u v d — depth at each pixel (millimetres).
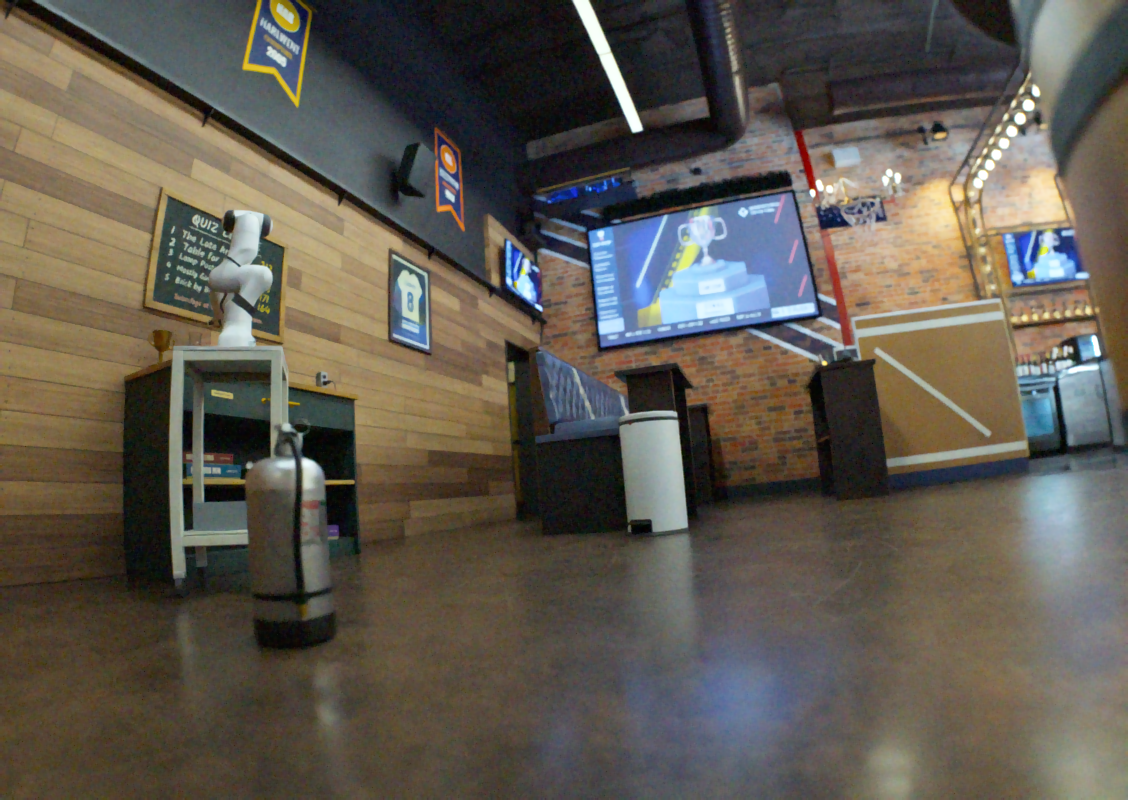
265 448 2853
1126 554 842
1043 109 405
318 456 3049
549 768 510
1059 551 1030
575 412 3958
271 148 3011
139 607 1325
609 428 3414
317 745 564
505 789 470
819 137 7468
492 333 5905
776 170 6407
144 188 2217
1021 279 5929
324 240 3519
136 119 2144
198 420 1917
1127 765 272
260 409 2356
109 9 1919
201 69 2531
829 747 469
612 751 539
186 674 790
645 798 434
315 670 860
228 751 525
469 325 5424
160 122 2283
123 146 2087
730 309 6406
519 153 7476
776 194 6310
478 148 6152
